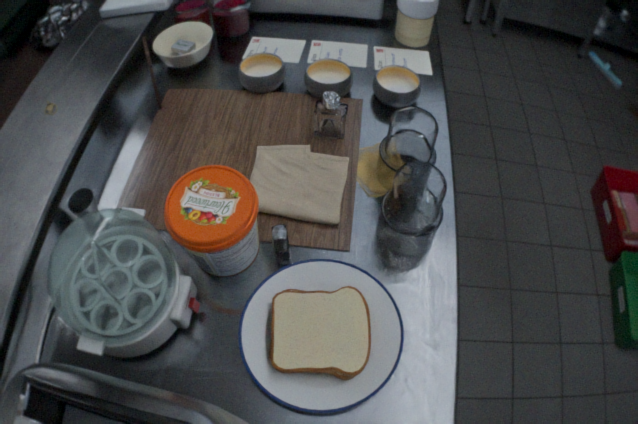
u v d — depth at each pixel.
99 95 0.689
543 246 1.638
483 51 2.283
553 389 1.339
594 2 1.949
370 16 0.876
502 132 1.952
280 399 0.495
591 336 1.432
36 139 0.642
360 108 0.755
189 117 0.747
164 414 0.323
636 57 2.429
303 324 0.523
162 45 0.815
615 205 1.674
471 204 1.740
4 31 0.856
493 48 2.306
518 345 1.433
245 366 0.516
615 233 1.524
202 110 0.756
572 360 1.389
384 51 0.845
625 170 1.638
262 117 0.744
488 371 1.390
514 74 2.188
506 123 1.984
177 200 0.523
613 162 1.881
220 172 0.541
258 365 0.519
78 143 0.643
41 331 0.538
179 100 0.771
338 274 0.582
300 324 0.523
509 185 1.792
